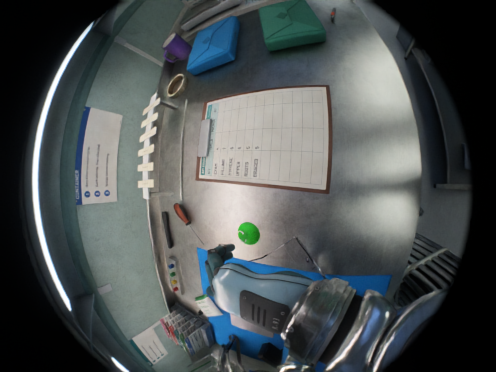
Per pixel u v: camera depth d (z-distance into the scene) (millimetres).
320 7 174
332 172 230
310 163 243
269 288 86
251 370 332
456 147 302
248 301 86
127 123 368
